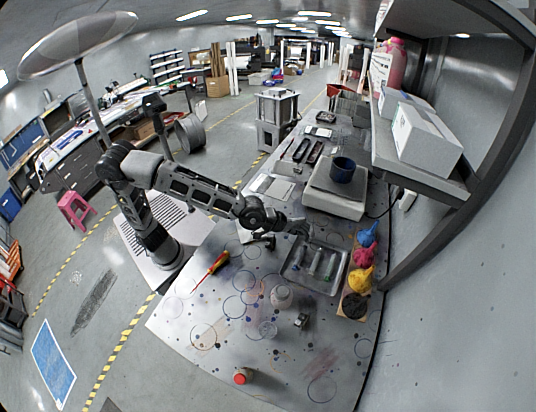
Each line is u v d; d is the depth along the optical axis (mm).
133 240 983
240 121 3568
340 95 2527
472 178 216
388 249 711
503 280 131
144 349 1004
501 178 177
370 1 2316
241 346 457
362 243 675
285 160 1062
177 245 916
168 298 542
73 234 1671
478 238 221
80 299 1152
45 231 1646
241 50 5534
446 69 377
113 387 705
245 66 5817
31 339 590
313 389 367
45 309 926
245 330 491
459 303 215
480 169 203
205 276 591
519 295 90
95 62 3038
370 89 659
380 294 550
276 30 11313
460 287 230
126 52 3809
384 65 441
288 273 617
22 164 1813
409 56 809
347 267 628
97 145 1962
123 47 3604
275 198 857
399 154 273
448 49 335
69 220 1648
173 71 5611
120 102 2717
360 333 470
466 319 179
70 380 559
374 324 484
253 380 389
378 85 501
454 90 345
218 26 6697
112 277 1380
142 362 928
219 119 3696
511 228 141
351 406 317
